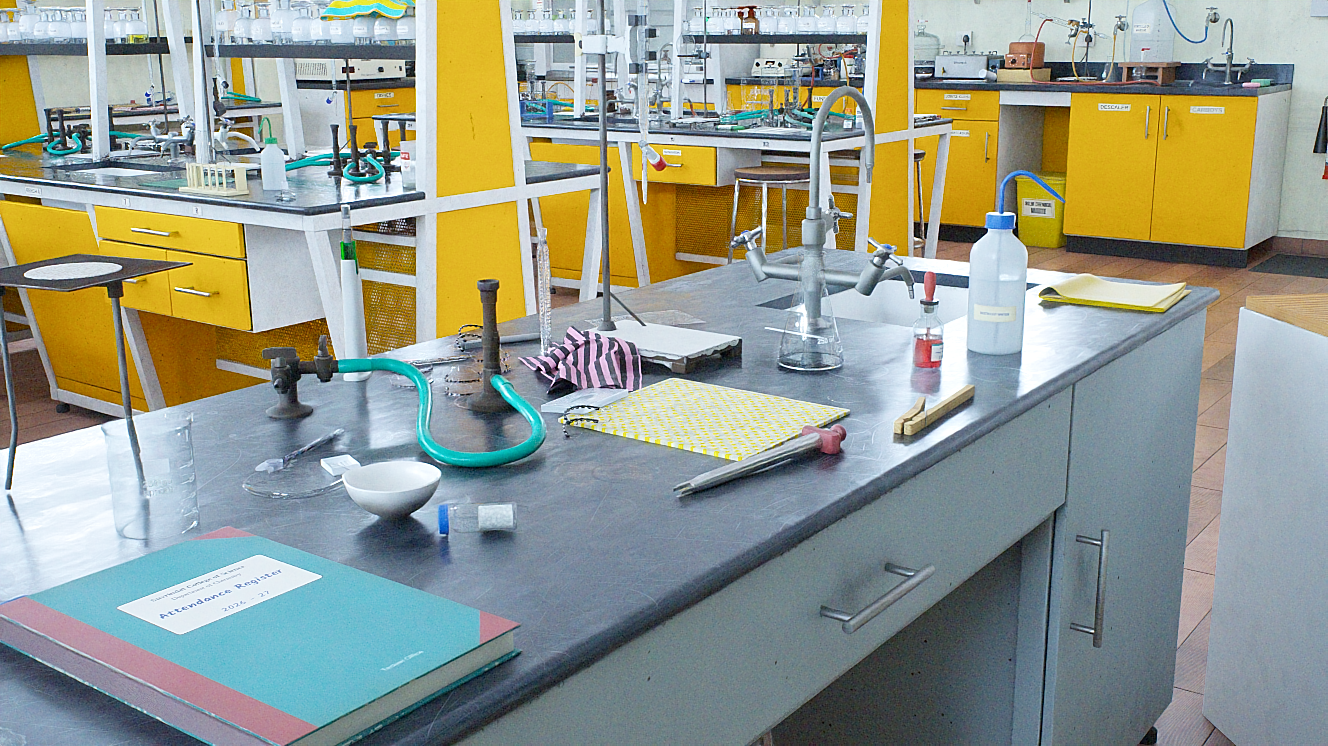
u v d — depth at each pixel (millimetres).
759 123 5911
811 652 1263
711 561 1110
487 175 3790
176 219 3655
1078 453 1795
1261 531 2270
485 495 1270
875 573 1350
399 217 3539
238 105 7605
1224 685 2405
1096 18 7731
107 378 4252
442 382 1673
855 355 1791
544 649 956
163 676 874
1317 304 2210
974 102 7533
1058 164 8002
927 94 7689
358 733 841
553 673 937
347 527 1192
